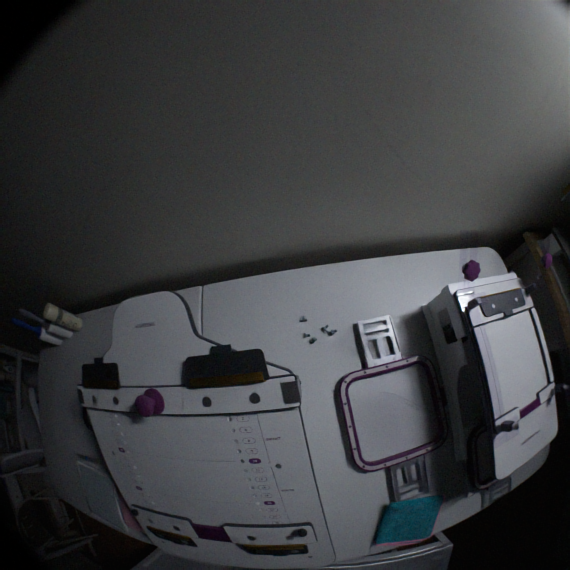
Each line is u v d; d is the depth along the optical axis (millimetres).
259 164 295
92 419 233
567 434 861
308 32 125
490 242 639
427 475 357
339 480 362
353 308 500
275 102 207
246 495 242
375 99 216
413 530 291
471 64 143
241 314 494
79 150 148
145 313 261
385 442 391
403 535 287
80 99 88
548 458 821
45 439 291
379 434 398
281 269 610
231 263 533
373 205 426
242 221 406
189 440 247
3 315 327
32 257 243
